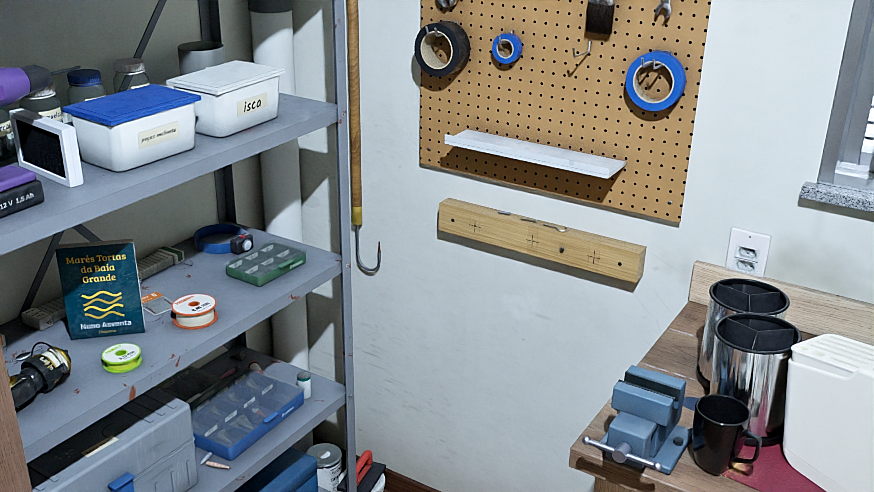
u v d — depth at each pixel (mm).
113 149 1578
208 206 2281
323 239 2481
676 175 1847
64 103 1856
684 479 1404
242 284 2021
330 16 2204
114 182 1561
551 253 2048
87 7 1848
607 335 2096
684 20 1729
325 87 2290
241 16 2222
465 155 2107
